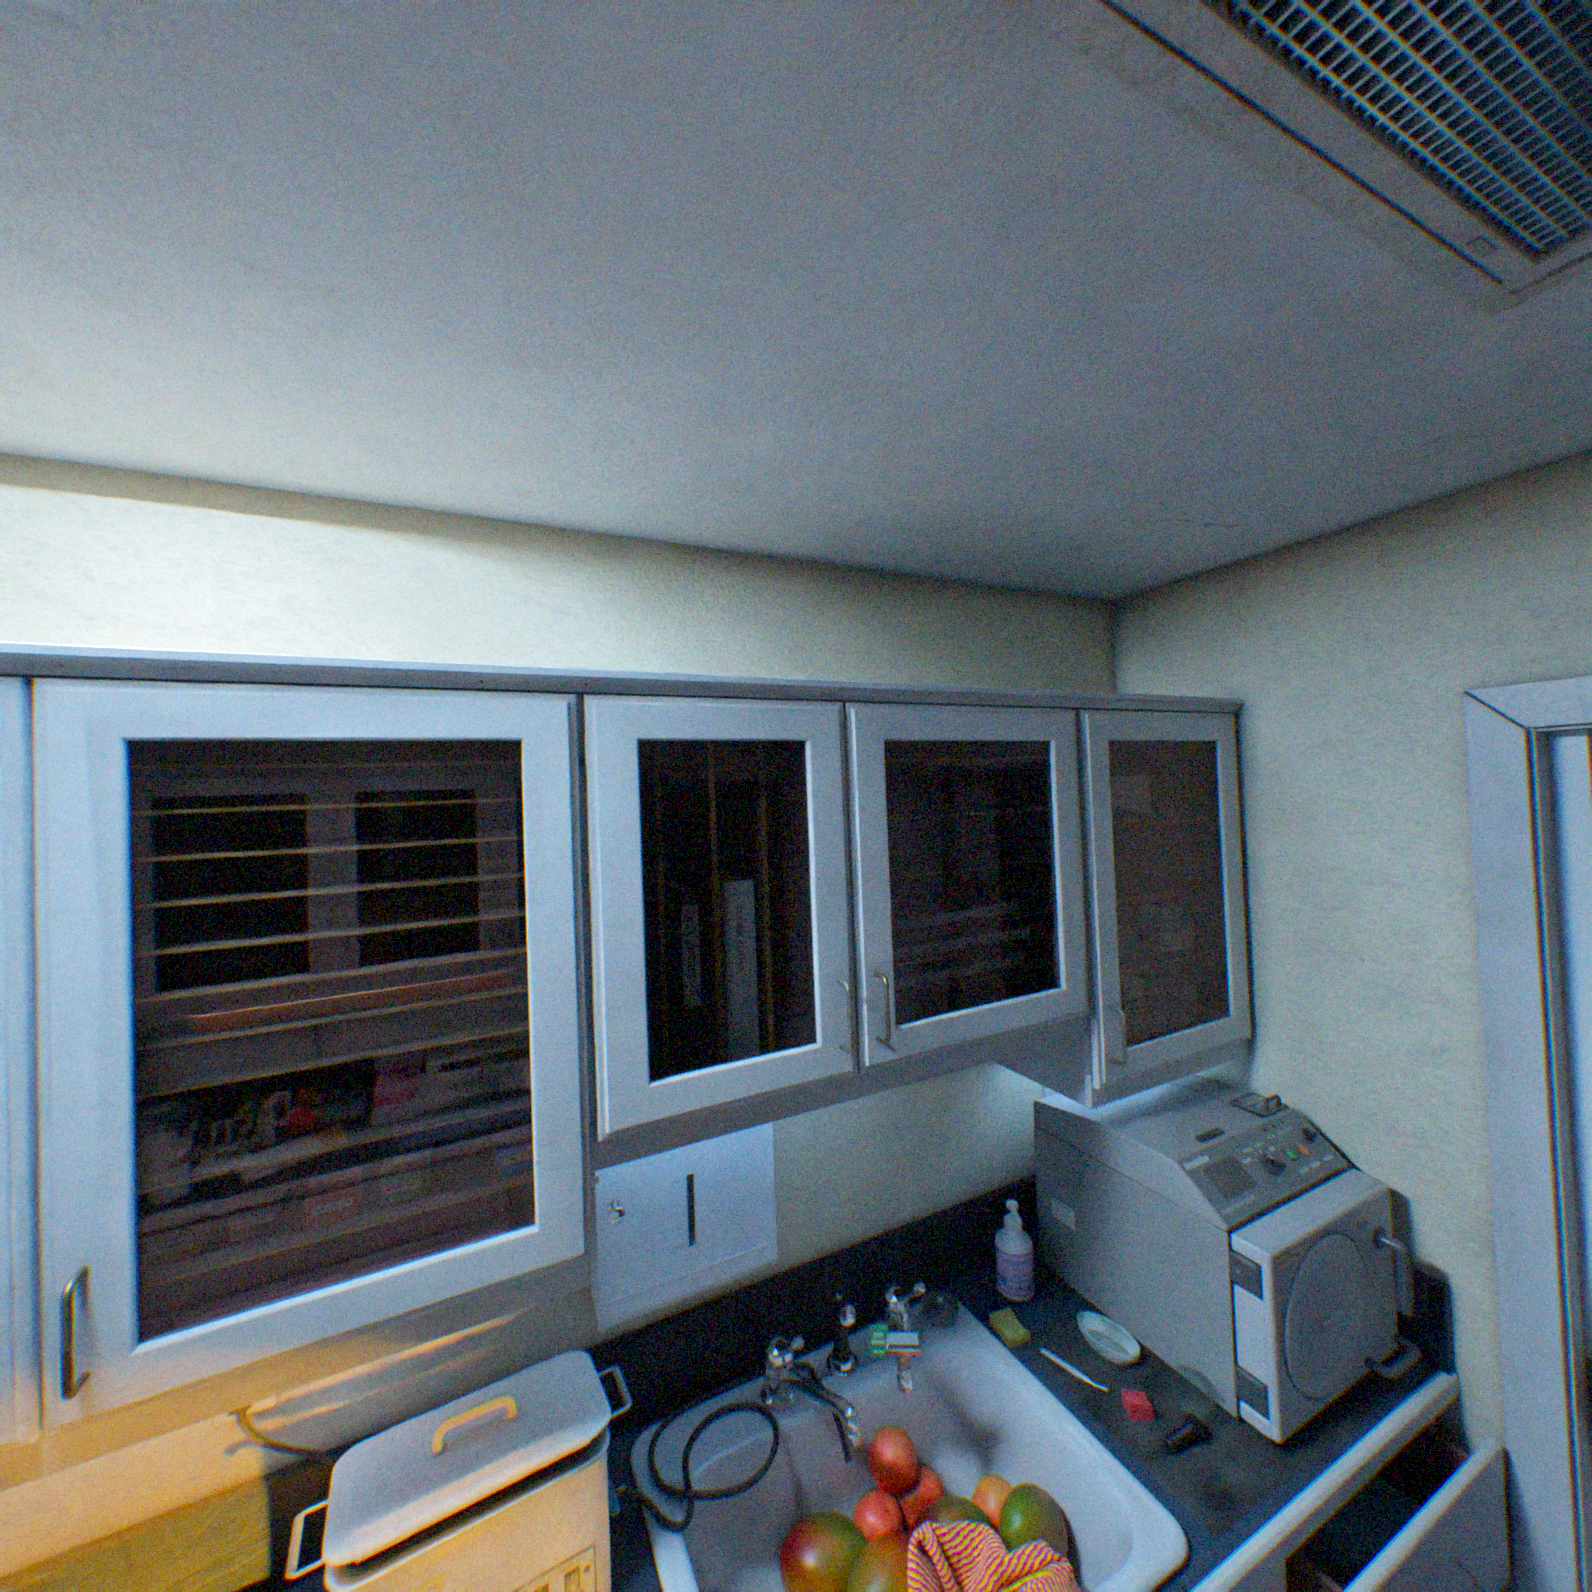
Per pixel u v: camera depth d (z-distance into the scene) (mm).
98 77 442
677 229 578
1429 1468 1216
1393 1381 1216
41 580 896
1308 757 1420
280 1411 977
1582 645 1069
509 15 416
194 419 827
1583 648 1068
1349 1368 1171
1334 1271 1155
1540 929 1116
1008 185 547
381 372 752
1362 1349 1199
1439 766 1229
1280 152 523
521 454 940
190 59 433
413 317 669
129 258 586
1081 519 1250
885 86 467
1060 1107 1474
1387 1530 1166
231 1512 934
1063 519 1247
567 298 652
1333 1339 1145
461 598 1121
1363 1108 1347
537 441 908
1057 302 683
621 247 594
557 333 700
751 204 556
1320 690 1397
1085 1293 1419
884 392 826
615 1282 1092
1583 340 777
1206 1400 1193
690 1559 1028
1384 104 501
